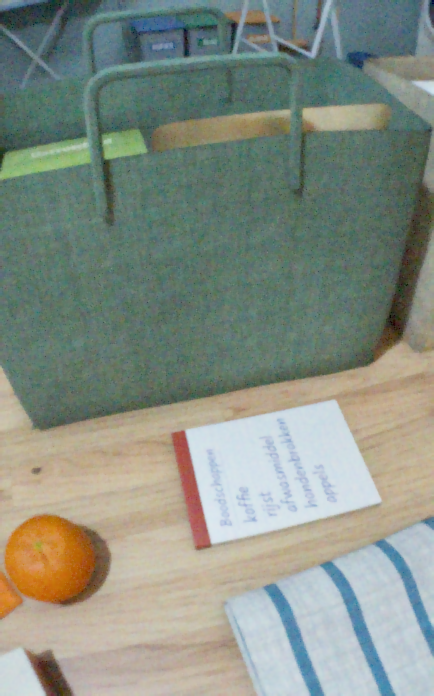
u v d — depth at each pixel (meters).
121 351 0.393
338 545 0.364
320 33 1.356
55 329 0.361
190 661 0.308
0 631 0.317
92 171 0.283
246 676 0.300
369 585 0.321
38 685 0.264
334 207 0.343
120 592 0.342
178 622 0.327
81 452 0.425
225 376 0.448
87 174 0.285
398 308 0.506
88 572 0.325
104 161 0.282
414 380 0.474
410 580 0.325
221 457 0.411
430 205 0.412
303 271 0.381
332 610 0.313
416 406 0.452
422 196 0.418
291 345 0.436
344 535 0.370
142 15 0.374
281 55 0.257
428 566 0.330
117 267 0.336
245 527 0.368
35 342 0.365
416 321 0.479
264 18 3.009
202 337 0.405
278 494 0.387
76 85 0.407
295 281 0.387
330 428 0.429
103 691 0.292
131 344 0.390
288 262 0.371
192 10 0.380
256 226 0.340
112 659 0.308
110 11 3.041
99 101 0.422
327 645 0.305
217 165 0.300
